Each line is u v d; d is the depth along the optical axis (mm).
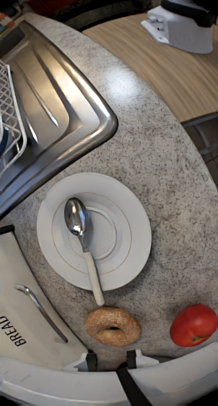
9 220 227
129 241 156
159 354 161
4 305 148
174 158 147
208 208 139
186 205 147
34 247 213
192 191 144
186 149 142
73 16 513
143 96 150
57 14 470
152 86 220
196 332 95
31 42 203
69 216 174
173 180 149
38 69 201
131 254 154
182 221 149
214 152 868
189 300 148
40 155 195
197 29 101
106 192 157
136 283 168
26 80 208
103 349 194
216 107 186
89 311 193
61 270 179
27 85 210
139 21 194
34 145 206
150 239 142
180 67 195
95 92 164
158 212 157
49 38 188
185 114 209
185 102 206
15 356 112
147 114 151
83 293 192
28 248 217
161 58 204
